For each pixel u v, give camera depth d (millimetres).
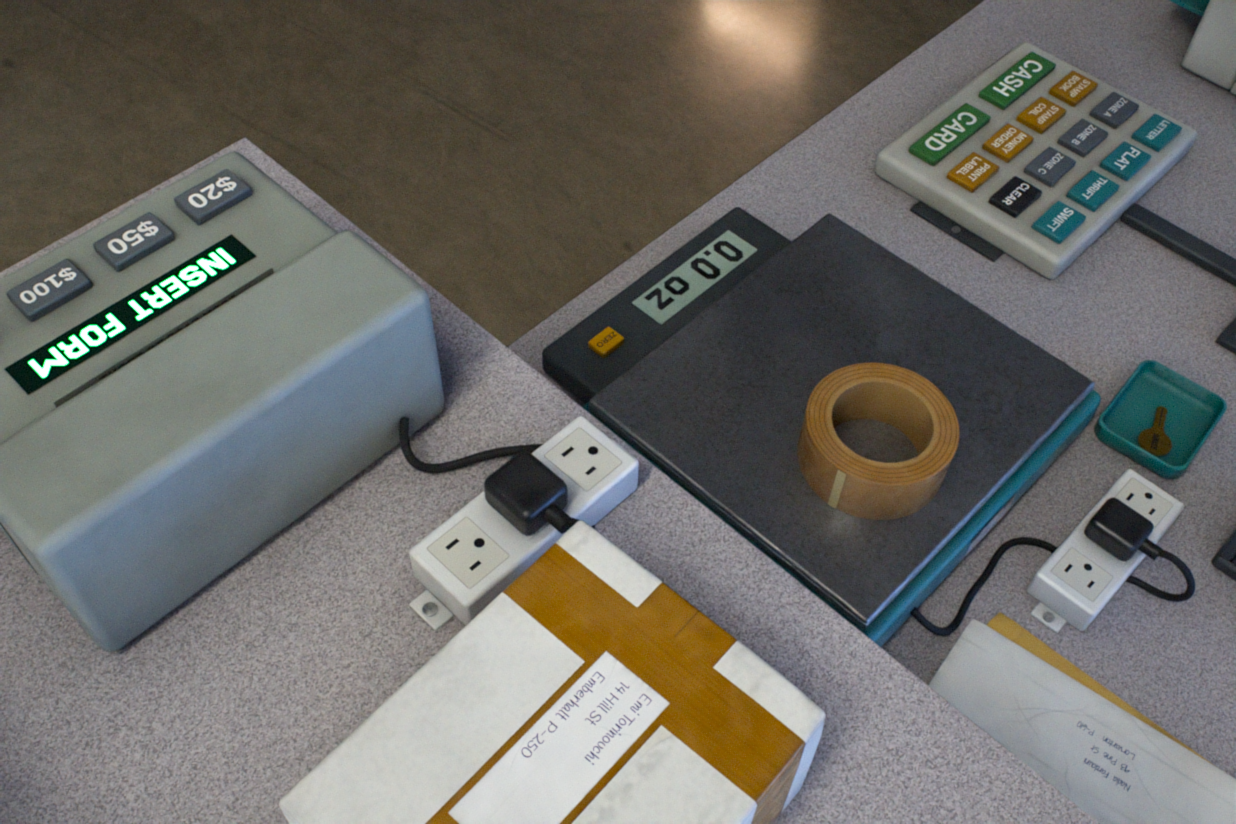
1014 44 1372
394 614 702
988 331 1023
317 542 730
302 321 676
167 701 667
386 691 673
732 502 914
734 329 1017
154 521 633
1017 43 1373
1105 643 924
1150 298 1141
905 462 881
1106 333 1113
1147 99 1319
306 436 687
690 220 1189
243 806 633
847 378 926
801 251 1074
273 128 2612
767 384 983
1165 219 1206
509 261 2392
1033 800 645
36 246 2385
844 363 998
